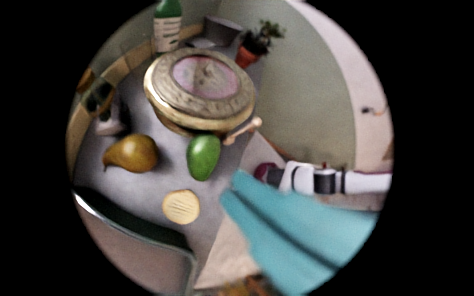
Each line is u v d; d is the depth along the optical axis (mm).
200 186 168
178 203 134
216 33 213
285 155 1584
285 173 315
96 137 83
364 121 334
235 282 711
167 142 156
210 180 179
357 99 275
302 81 453
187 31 186
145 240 65
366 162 627
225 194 52
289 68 418
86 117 58
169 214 123
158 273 54
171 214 125
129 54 86
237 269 812
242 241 962
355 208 1529
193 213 142
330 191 171
